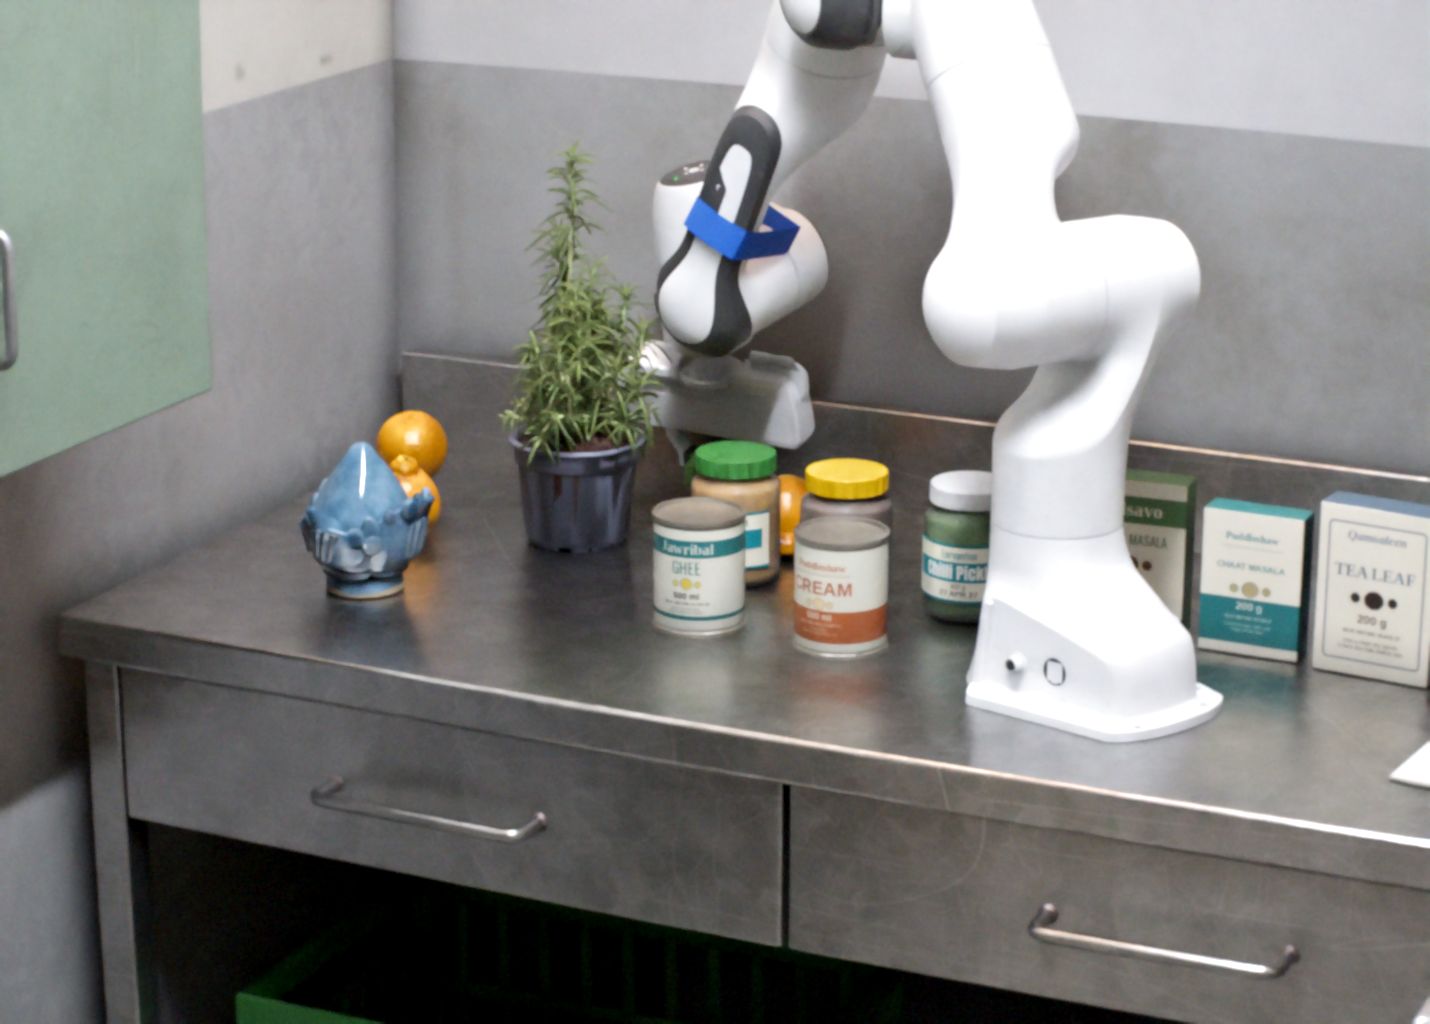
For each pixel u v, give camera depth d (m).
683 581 2.909
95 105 2.604
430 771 2.861
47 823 3.035
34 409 2.582
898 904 2.697
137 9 2.638
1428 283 3.026
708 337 3.070
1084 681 2.708
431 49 3.412
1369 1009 2.542
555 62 3.355
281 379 3.315
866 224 3.254
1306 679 2.821
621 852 2.798
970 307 2.632
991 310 2.627
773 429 3.252
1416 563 2.773
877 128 3.223
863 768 2.660
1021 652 2.745
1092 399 2.720
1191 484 2.887
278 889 3.428
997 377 3.236
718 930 2.777
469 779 2.846
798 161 2.991
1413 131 2.997
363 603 3.011
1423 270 3.025
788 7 2.810
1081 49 3.114
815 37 2.804
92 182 2.614
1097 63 3.111
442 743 2.848
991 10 2.713
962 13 2.714
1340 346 3.078
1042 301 2.642
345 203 3.384
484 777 2.838
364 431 3.476
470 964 3.448
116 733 3.000
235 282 3.216
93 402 2.654
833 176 3.256
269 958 3.427
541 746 2.805
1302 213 3.061
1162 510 2.889
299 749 2.915
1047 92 2.708
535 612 2.987
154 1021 3.104
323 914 3.518
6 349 2.486
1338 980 2.548
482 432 3.467
